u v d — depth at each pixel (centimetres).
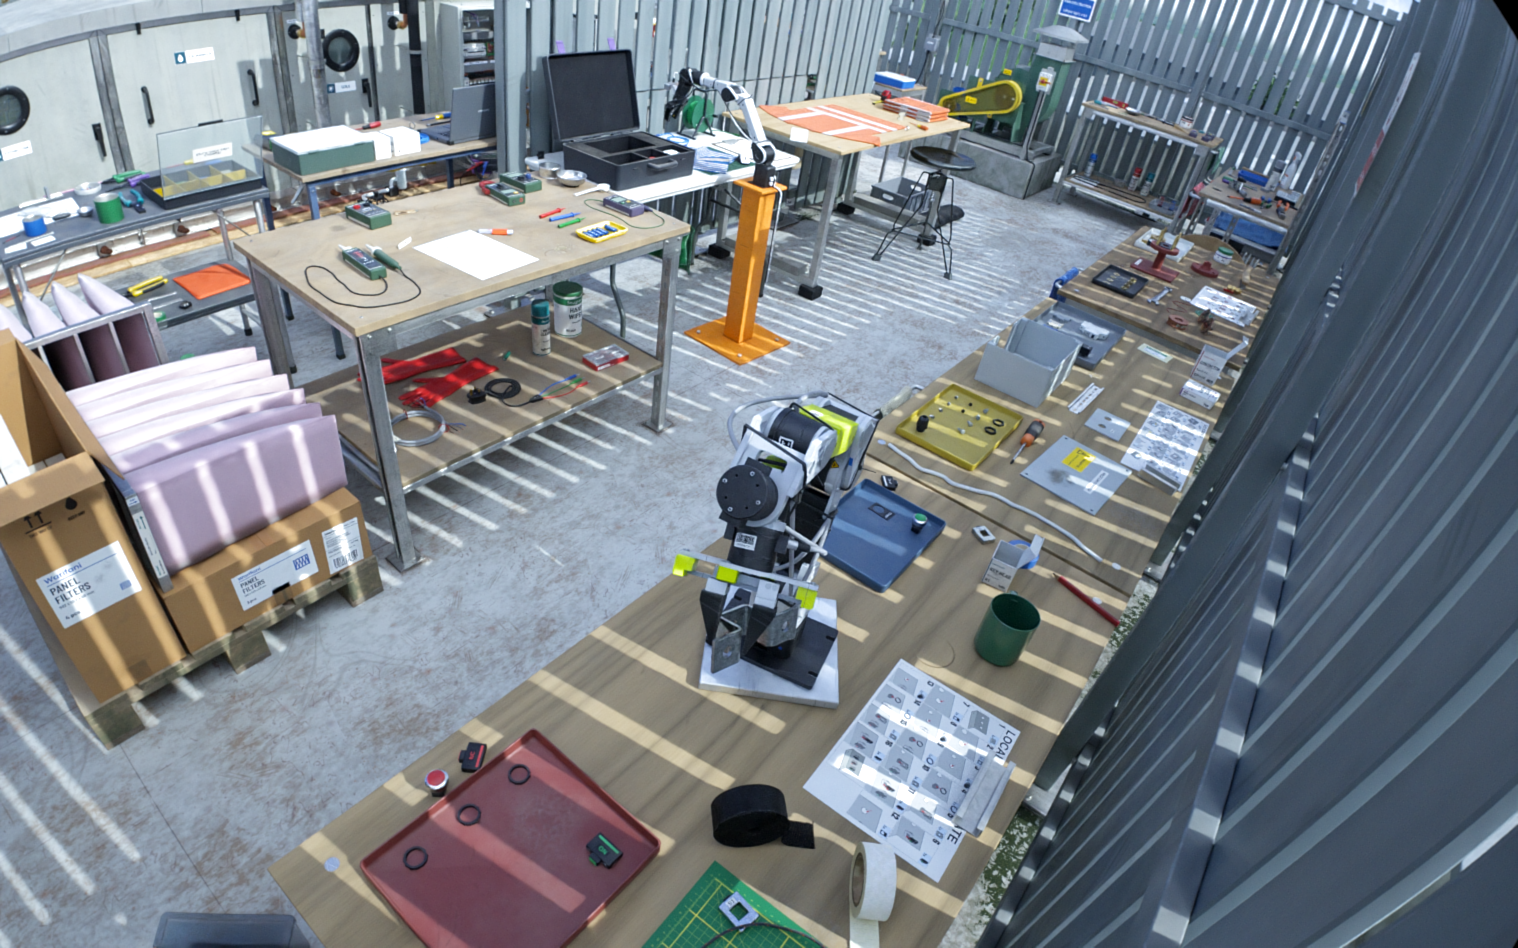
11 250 199.3
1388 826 38.6
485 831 91.6
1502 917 13.8
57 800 155.0
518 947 81.7
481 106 303.2
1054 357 209.9
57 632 146.1
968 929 166.9
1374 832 39.8
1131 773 123.5
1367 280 107.8
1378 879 36.3
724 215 431.1
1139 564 150.1
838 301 420.9
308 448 186.6
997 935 144.8
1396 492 69.9
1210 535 141.3
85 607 149.3
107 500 144.0
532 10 283.4
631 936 84.9
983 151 640.8
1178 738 108.0
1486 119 97.6
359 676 196.5
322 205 429.3
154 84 332.2
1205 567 144.5
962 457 170.4
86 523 142.3
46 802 153.9
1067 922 104.6
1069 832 147.0
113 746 167.9
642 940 84.7
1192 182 573.9
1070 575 144.6
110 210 217.2
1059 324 235.4
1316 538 92.3
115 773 163.4
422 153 292.2
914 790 104.6
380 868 85.9
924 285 456.1
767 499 77.6
